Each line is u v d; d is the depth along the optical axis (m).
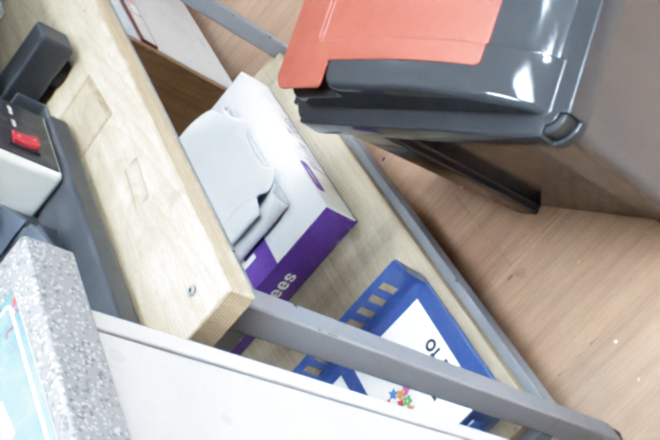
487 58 0.979
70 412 0.507
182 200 0.844
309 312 0.878
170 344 0.710
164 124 0.944
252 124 1.617
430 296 1.310
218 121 1.630
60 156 0.959
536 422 1.125
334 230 1.454
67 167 0.944
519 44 0.977
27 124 0.964
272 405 0.742
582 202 1.357
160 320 0.806
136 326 0.698
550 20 0.975
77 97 1.054
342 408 0.819
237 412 0.700
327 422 0.781
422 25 1.044
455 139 1.063
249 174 1.559
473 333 1.244
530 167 1.233
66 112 1.060
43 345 0.546
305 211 1.447
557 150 1.042
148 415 0.623
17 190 0.919
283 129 1.583
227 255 0.801
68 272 0.613
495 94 0.965
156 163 0.895
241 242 1.483
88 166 0.983
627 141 1.059
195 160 1.641
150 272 0.840
